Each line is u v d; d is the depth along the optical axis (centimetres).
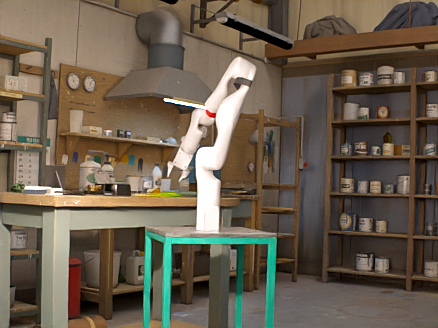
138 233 540.1
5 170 428.9
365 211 666.3
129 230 531.1
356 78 651.0
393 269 644.4
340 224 645.0
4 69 426.4
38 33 449.7
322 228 696.3
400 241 641.2
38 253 403.5
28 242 445.5
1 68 424.3
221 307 312.6
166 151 557.3
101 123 500.1
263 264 600.3
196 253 563.5
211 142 620.0
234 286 608.9
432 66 626.8
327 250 647.8
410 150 598.1
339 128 669.3
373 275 616.0
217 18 565.8
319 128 703.3
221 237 231.8
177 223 285.4
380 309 499.5
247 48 718.0
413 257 631.9
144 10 576.3
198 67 605.8
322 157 699.8
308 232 706.6
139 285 474.1
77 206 232.4
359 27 707.7
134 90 486.8
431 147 594.8
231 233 233.1
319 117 703.8
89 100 489.2
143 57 542.4
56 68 464.6
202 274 540.7
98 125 497.5
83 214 239.4
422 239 621.0
